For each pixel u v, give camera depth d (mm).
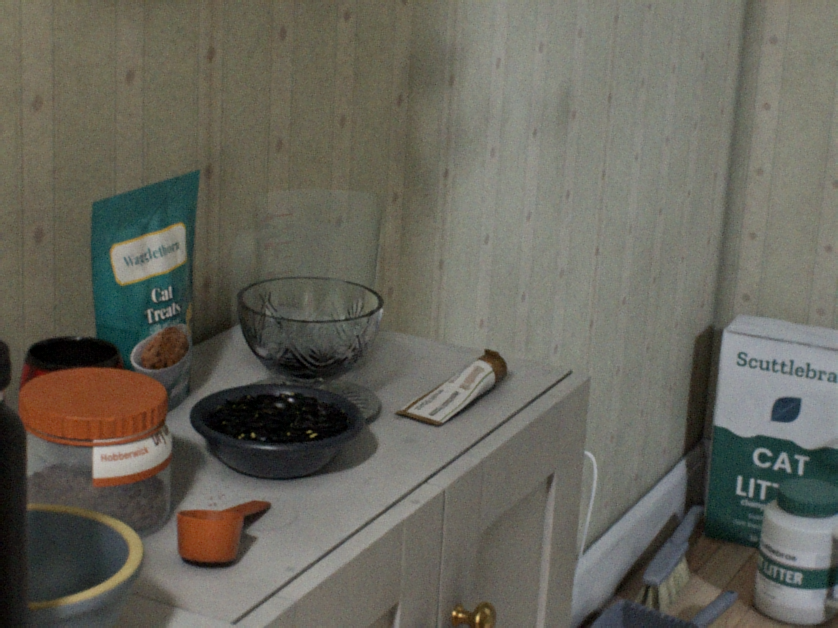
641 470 3262
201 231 1896
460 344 2500
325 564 1466
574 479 1887
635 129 2932
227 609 1387
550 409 1795
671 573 3210
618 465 3151
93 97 1699
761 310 3438
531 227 2640
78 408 1457
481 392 1789
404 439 1698
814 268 3377
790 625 3142
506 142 2512
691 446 3494
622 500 3202
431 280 2387
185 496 1563
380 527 1532
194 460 1632
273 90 1968
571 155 2721
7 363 1084
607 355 3007
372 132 2177
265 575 1440
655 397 3257
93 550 1305
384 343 1926
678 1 2998
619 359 3060
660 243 3134
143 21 1745
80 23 1663
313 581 1439
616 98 2837
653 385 3236
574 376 1871
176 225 1701
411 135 2265
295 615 1412
